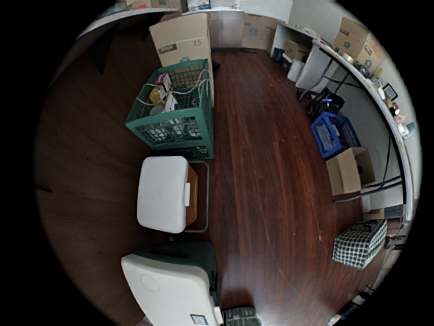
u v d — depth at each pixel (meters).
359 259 0.222
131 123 0.354
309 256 0.556
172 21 0.229
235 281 0.524
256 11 0.804
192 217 0.567
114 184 0.419
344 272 0.392
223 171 0.780
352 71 0.258
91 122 0.254
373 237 0.215
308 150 0.839
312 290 0.404
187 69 0.575
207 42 0.413
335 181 0.683
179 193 0.445
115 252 0.282
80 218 0.160
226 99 1.006
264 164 0.797
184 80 0.635
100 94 0.264
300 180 0.757
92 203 0.251
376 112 0.372
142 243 0.524
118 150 0.465
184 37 0.353
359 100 0.556
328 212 0.664
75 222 0.126
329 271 0.456
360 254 0.238
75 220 0.130
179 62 0.511
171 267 0.260
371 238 0.222
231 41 1.271
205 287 0.223
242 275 0.542
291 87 1.132
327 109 0.759
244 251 0.607
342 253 0.411
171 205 0.428
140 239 0.520
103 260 0.182
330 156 0.801
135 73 0.484
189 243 0.557
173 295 0.191
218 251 0.608
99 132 0.315
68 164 0.143
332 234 0.594
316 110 0.842
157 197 0.436
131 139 0.580
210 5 0.612
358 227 0.464
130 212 0.506
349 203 0.669
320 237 0.600
